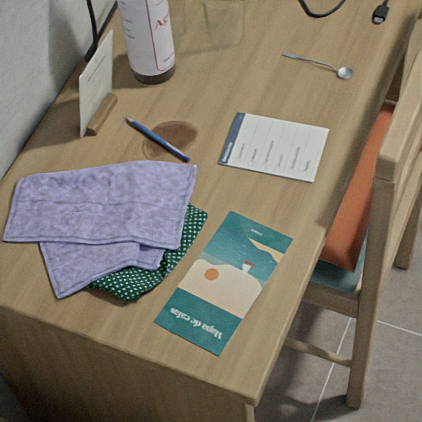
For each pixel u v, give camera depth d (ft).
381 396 6.419
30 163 4.661
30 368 4.877
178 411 4.468
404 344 6.634
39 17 4.523
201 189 4.494
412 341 6.643
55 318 4.137
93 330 4.089
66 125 4.791
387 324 6.737
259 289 4.143
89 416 5.144
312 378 6.532
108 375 4.462
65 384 4.853
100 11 5.123
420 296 6.848
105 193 4.481
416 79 4.260
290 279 4.169
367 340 5.514
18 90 4.537
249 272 4.198
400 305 6.817
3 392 5.377
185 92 4.866
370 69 4.869
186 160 4.579
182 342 4.025
